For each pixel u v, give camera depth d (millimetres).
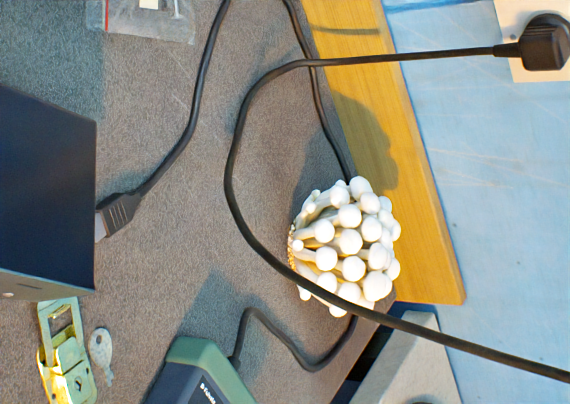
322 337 914
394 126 924
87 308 694
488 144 918
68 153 609
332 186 930
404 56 838
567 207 911
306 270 844
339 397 1191
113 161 716
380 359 999
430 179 946
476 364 1061
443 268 980
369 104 925
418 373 1006
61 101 679
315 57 912
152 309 744
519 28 798
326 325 919
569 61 791
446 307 1041
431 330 583
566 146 881
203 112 792
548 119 876
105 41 712
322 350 913
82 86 694
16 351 646
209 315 793
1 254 552
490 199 947
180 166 770
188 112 778
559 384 1020
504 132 904
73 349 672
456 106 914
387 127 928
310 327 899
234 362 779
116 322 715
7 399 639
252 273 836
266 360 849
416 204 957
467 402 1095
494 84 884
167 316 756
